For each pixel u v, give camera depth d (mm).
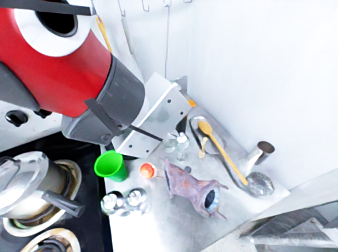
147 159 495
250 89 395
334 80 236
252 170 428
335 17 211
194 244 327
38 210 383
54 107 109
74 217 395
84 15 78
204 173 439
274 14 279
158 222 364
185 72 668
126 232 357
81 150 557
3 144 451
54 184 404
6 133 437
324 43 231
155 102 180
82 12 77
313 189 335
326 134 274
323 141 282
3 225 401
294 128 325
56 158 543
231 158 463
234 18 360
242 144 514
